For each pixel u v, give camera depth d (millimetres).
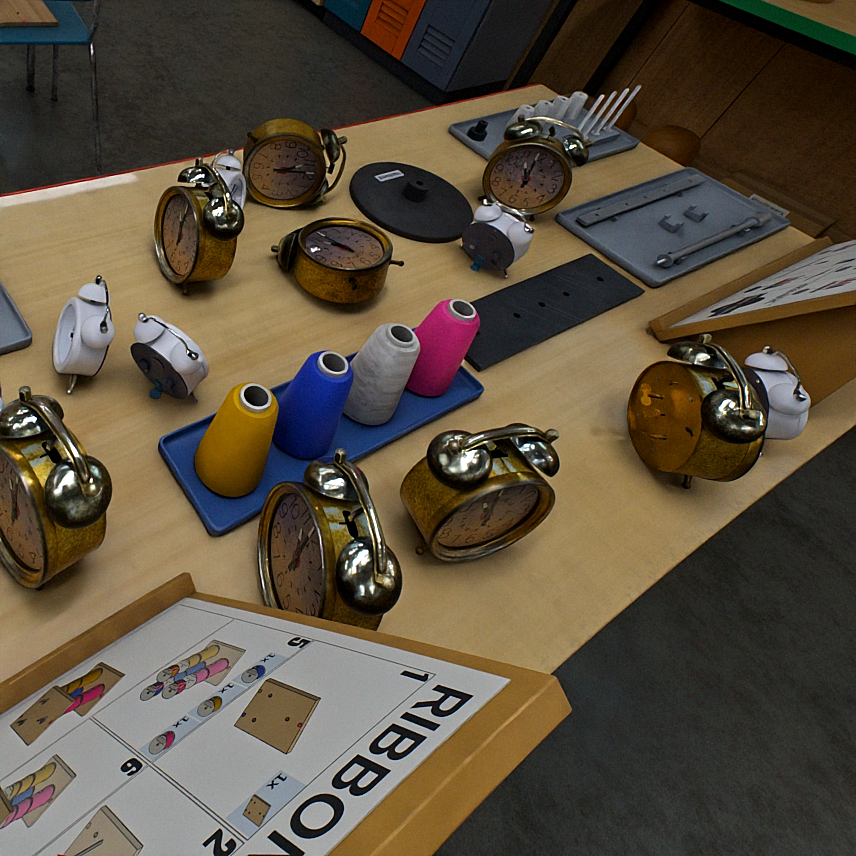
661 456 730
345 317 825
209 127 2739
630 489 728
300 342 780
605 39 3045
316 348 779
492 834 1268
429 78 3216
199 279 776
